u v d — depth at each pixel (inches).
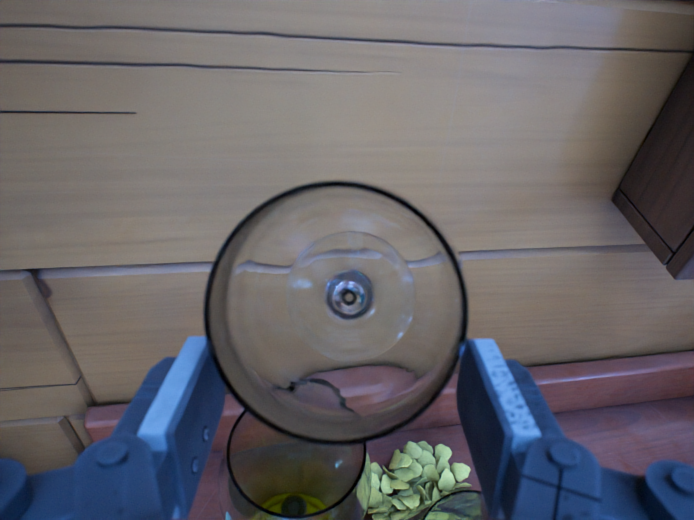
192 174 11.68
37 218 11.79
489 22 10.31
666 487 3.21
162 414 3.81
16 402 16.78
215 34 9.57
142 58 9.64
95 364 16.04
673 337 21.43
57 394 16.85
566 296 17.83
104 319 14.63
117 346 15.59
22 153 10.57
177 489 3.85
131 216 12.22
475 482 20.05
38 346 14.99
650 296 18.79
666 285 18.45
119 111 10.31
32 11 8.73
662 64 11.70
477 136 12.29
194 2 9.10
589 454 3.48
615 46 11.17
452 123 11.91
